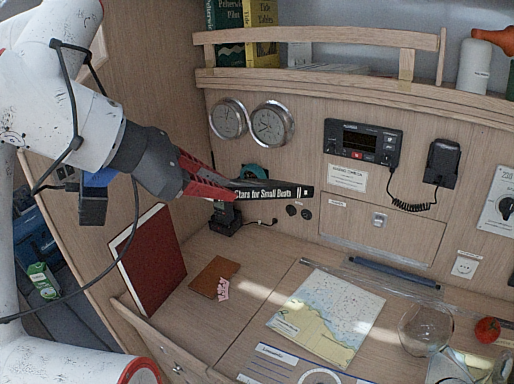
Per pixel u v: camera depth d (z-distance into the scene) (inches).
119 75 23.59
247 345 24.43
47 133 8.56
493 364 19.47
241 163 35.73
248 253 34.73
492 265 24.41
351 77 23.01
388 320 25.50
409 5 25.81
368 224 30.31
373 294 28.08
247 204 38.61
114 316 29.02
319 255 33.82
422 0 24.82
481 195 22.43
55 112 8.48
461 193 23.43
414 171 25.06
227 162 36.89
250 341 24.77
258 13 27.16
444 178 22.48
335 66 27.06
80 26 9.61
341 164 28.79
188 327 26.12
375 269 30.84
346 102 25.49
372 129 24.63
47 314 43.06
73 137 9.05
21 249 46.35
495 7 21.03
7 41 8.75
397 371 21.01
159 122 29.14
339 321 25.71
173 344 23.68
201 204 38.32
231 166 36.85
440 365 20.70
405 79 20.79
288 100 28.44
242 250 35.21
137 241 24.15
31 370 7.87
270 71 26.57
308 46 31.68
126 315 26.69
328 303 27.59
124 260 22.99
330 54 33.24
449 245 26.26
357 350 23.23
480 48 18.07
